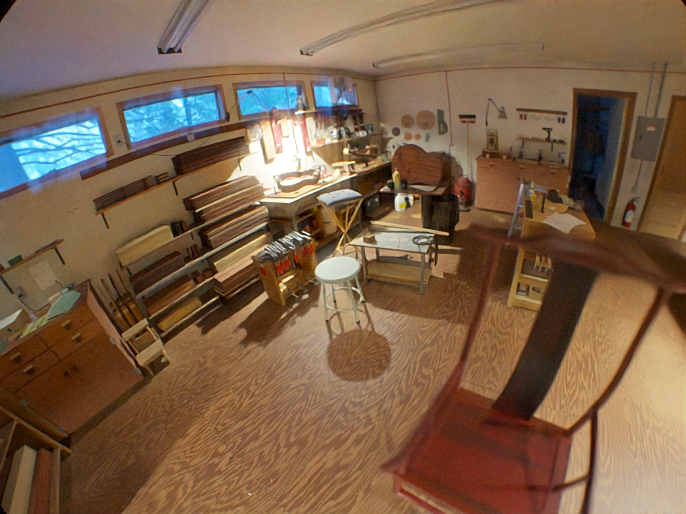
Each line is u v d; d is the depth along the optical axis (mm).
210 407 1445
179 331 2203
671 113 1575
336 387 1548
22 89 762
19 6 368
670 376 869
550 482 489
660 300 332
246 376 1687
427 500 849
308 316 2217
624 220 2537
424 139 4298
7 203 917
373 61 3057
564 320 570
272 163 2993
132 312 1799
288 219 2863
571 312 551
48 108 984
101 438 1114
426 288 2319
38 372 901
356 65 3214
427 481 620
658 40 1028
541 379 623
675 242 2047
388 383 1520
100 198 1377
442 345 1712
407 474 656
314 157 3532
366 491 941
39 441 859
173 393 1540
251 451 1171
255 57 2082
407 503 855
